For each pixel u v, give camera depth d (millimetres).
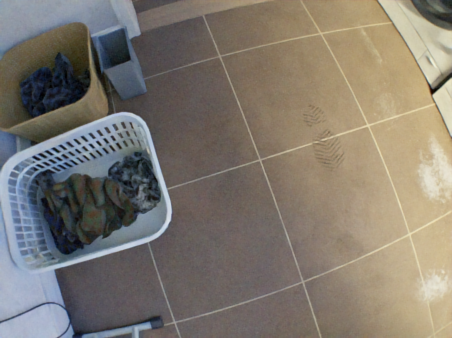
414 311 1006
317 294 1040
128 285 1055
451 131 1151
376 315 1011
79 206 960
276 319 1022
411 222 1094
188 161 1162
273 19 1316
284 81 1237
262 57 1265
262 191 1132
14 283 801
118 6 1093
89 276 1061
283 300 1038
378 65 1260
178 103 1218
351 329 1002
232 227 1103
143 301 1041
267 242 1089
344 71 1250
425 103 1216
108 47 1105
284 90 1227
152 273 1066
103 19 1143
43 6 943
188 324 1021
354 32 1303
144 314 1029
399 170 1144
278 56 1266
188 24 1312
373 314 1013
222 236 1096
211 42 1286
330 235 1091
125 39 1098
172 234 1099
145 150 1120
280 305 1034
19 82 1123
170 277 1062
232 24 1309
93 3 1040
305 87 1230
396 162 1152
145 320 1024
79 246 1046
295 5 1338
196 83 1238
